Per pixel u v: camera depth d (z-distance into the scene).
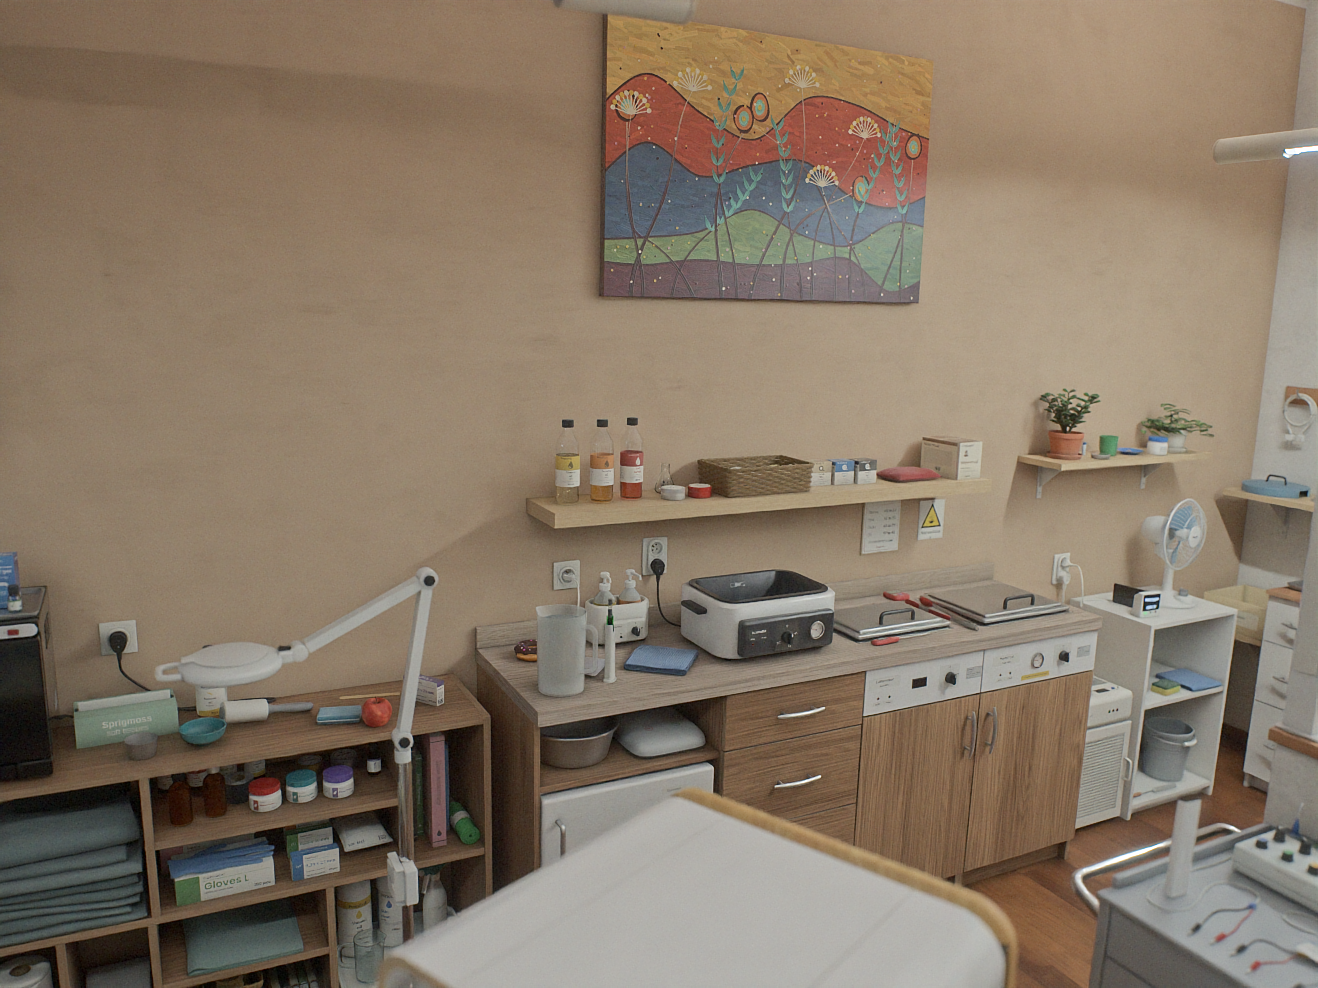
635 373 2.950
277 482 2.566
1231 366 4.120
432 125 2.578
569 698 2.531
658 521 3.069
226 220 2.408
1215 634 3.877
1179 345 3.957
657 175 2.835
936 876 3.169
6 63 2.159
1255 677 4.343
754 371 3.124
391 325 2.622
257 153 2.412
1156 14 3.603
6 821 2.261
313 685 2.697
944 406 3.481
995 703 3.147
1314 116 3.962
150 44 2.273
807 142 3.026
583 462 2.927
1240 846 1.786
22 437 2.299
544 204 2.743
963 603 3.299
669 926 1.209
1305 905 1.682
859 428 3.338
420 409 2.694
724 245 2.965
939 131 3.271
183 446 2.454
